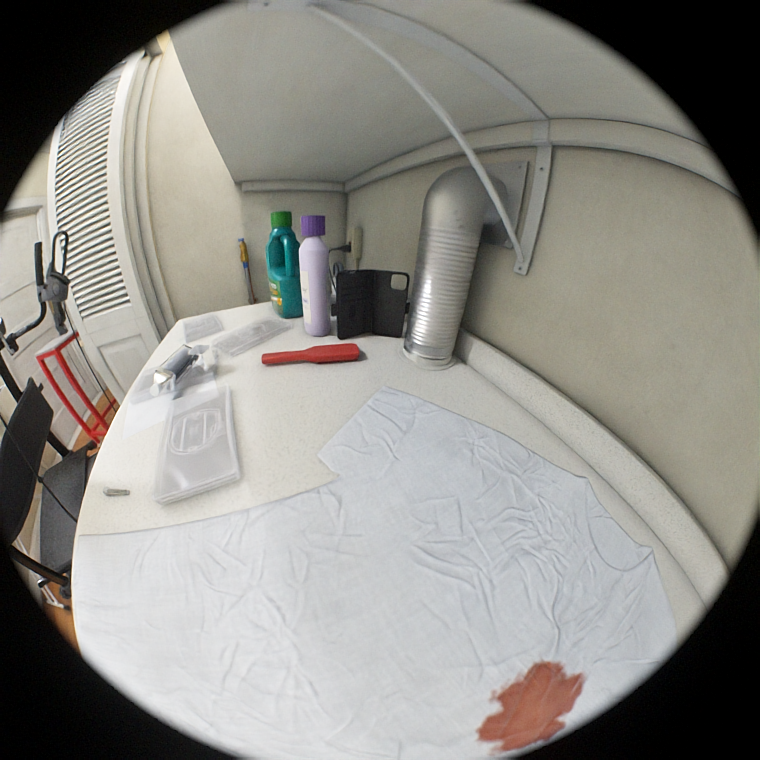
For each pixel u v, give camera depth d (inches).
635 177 3.43
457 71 3.71
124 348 21.18
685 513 3.14
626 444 7.23
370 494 7.91
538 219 8.83
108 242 13.13
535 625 3.48
